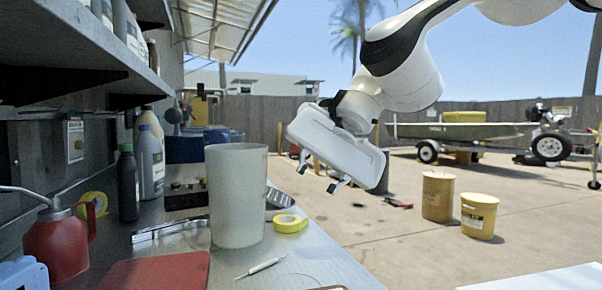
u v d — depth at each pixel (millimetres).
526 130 4917
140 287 348
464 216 2445
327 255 464
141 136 745
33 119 567
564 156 4021
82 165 888
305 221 589
